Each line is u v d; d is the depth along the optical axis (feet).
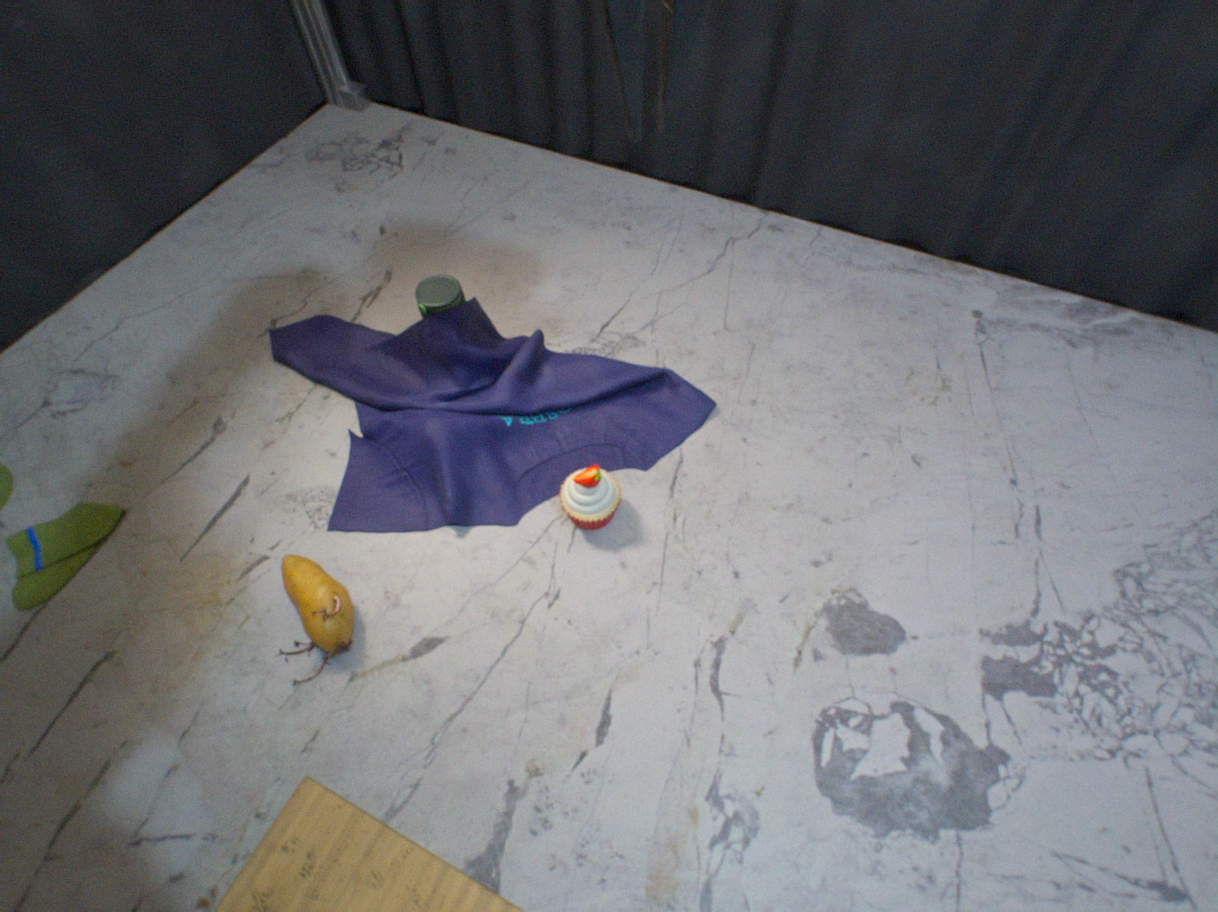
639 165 3.725
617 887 1.868
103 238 3.307
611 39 1.124
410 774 2.041
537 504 2.552
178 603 2.366
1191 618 2.254
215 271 3.344
